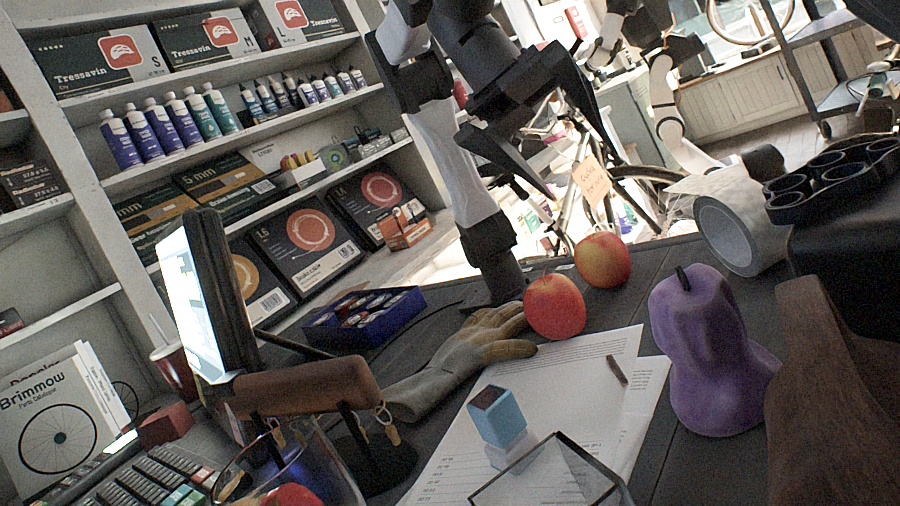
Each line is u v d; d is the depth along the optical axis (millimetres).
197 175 1869
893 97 1675
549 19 4346
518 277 842
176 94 1888
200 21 1853
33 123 1406
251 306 1754
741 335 406
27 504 1259
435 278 2487
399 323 982
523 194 1745
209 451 848
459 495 479
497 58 470
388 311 959
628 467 419
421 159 2402
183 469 760
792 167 3176
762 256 559
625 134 3937
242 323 726
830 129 3349
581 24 4658
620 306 678
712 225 645
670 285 434
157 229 1624
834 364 211
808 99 3280
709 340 399
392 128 2475
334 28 2270
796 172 392
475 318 782
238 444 765
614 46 2549
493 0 467
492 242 812
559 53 422
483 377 668
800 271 328
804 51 3862
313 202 2162
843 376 204
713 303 401
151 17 1768
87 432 1242
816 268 320
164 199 1747
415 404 635
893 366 251
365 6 2571
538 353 660
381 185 2381
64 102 1465
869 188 335
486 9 466
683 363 418
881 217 302
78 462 1249
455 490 488
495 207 812
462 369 673
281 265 1916
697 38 2637
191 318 850
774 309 522
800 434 241
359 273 1962
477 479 488
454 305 965
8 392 1240
